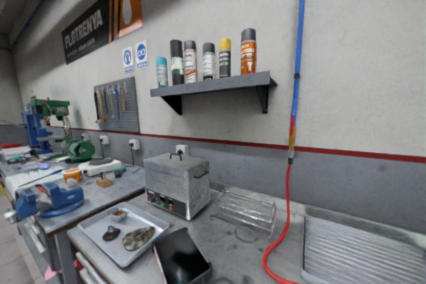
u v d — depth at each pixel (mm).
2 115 3553
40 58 2562
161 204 794
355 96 601
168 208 776
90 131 1944
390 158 576
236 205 846
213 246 584
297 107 710
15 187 1054
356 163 629
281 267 500
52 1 1974
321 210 705
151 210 812
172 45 838
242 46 630
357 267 493
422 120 522
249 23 766
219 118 936
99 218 734
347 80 607
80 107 1998
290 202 772
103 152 1837
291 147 662
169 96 991
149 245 577
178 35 1006
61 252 725
